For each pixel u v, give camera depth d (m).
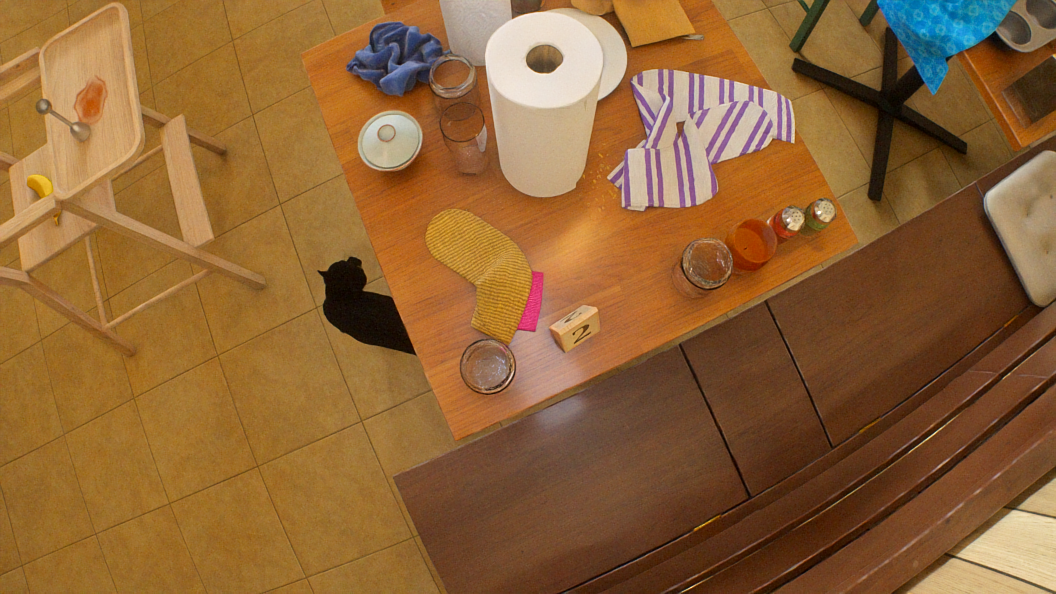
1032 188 1.187
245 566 1.497
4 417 1.575
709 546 0.997
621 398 1.150
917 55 1.114
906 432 0.997
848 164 1.706
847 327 1.170
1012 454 0.679
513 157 0.798
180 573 1.488
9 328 1.634
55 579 1.474
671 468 1.123
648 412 1.144
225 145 1.739
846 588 0.638
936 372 1.147
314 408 1.584
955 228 1.210
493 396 0.857
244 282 1.566
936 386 1.141
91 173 0.915
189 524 1.518
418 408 1.583
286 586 1.487
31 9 1.895
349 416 1.580
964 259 1.195
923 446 0.910
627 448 1.131
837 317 1.174
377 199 0.916
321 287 1.648
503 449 1.134
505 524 1.106
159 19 1.853
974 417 0.886
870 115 1.740
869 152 1.714
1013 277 1.185
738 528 1.009
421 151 0.930
